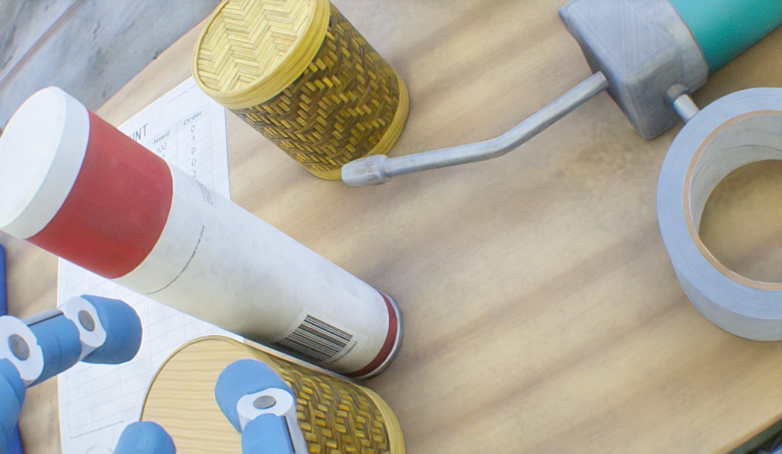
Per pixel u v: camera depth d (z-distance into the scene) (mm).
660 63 309
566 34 412
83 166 211
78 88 2547
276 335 315
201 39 399
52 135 202
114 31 2575
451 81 440
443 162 377
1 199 207
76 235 219
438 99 439
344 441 314
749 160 326
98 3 2780
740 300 266
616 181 362
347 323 344
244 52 375
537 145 393
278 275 298
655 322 325
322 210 450
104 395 487
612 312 337
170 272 254
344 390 345
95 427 480
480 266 382
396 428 362
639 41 315
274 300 299
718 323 300
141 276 248
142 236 237
